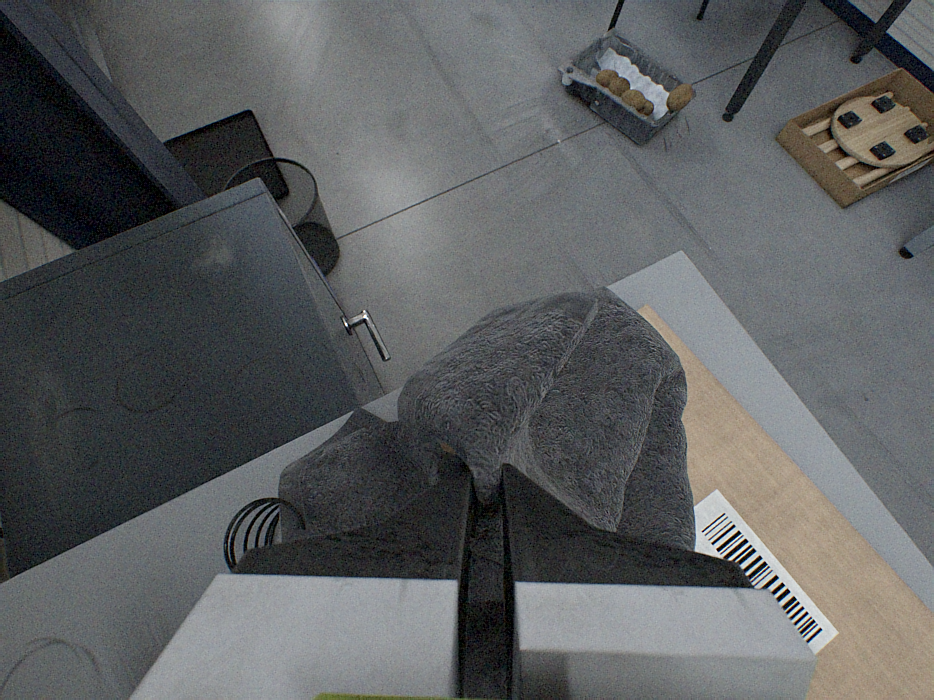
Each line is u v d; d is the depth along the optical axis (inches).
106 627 8.74
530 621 2.53
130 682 8.42
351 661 2.32
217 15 76.15
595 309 5.82
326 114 68.06
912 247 55.60
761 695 2.41
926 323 54.17
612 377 8.98
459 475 4.79
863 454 49.35
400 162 64.61
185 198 43.05
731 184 61.68
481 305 56.70
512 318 6.29
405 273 58.55
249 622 2.54
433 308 56.76
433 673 2.26
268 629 2.50
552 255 58.80
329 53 72.36
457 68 70.43
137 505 19.08
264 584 2.78
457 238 60.09
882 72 67.60
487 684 6.51
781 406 9.78
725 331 10.39
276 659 2.33
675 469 8.78
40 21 30.06
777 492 9.05
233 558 7.40
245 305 22.10
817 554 8.66
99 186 40.45
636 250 58.68
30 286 22.83
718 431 9.49
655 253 58.45
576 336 5.55
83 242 40.47
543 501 4.09
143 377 21.00
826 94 66.49
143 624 8.73
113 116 34.83
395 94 69.00
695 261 57.89
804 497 9.01
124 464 19.68
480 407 5.03
